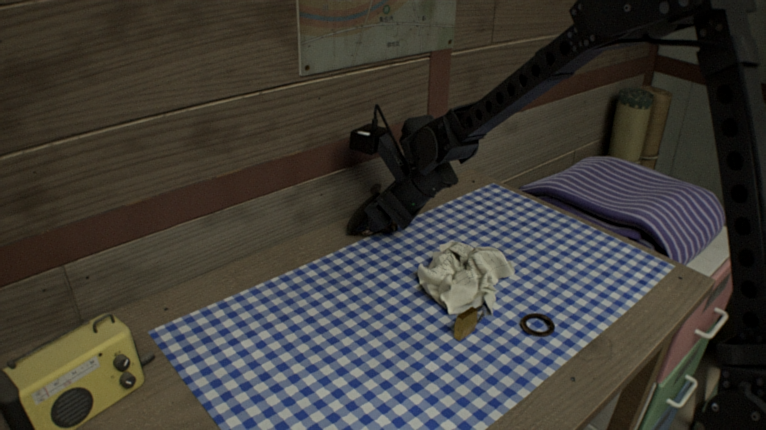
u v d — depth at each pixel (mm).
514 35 1212
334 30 889
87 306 795
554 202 1273
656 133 1630
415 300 853
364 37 935
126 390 664
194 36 746
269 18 810
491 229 1043
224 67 795
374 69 986
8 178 651
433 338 780
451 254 911
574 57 557
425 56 1063
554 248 988
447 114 792
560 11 1293
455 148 799
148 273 846
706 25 410
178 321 798
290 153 938
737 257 428
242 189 899
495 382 706
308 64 883
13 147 641
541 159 1500
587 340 774
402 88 1050
